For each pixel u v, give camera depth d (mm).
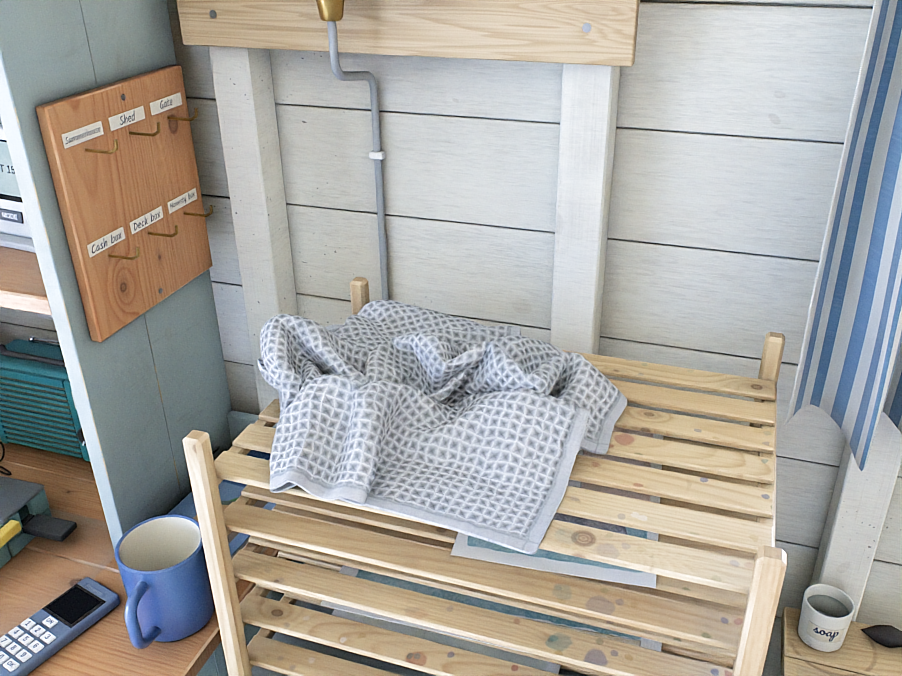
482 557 625
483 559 623
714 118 766
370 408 623
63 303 765
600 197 787
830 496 900
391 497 607
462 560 624
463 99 834
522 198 860
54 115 708
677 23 740
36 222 731
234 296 1040
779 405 871
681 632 562
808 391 785
